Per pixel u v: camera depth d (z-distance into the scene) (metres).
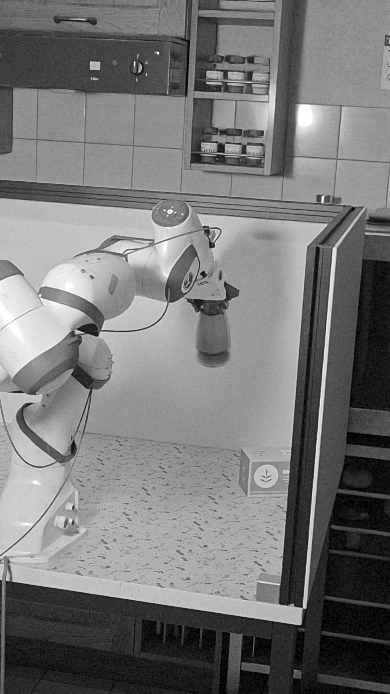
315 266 1.640
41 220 2.519
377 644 2.949
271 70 2.805
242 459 2.277
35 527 1.883
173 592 1.801
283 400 2.485
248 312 2.459
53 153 3.255
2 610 1.838
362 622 2.881
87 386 1.881
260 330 2.462
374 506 2.903
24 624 2.948
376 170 3.070
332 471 2.079
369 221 2.654
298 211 2.355
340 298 1.810
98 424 2.597
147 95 3.160
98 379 1.896
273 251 2.417
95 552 1.928
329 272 1.632
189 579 1.840
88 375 1.875
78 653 3.004
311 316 1.658
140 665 2.971
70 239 2.513
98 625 2.909
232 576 1.861
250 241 2.423
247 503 2.205
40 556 1.876
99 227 2.492
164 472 2.361
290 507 1.725
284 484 2.249
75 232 2.507
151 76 2.672
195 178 3.182
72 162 3.249
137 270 1.903
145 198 2.423
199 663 2.863
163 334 2.514
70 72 2.712
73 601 1.857
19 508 1.902
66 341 1.586
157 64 2.663
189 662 2.869
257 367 2.482
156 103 3.159
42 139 3.254
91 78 2.704
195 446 2.550
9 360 1.575
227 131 2.922
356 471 2.743
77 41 2.692
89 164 3.240
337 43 3.025
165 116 3.162
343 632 2.820
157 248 1.894
